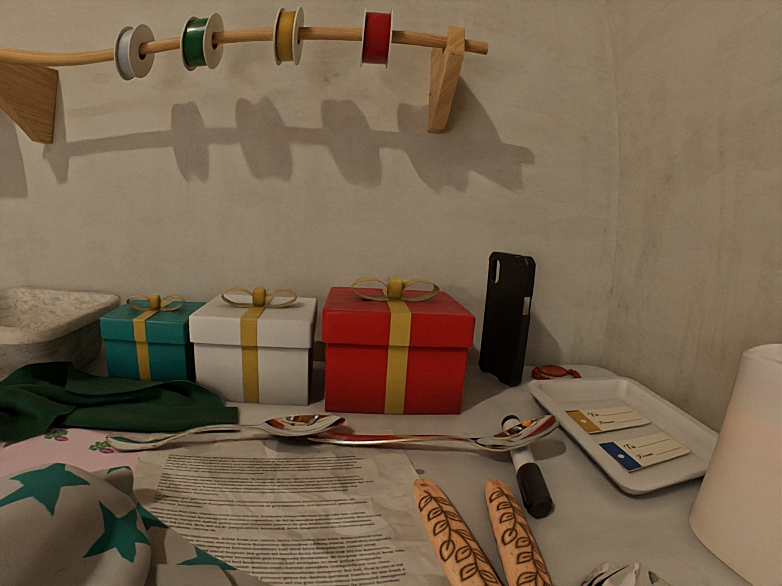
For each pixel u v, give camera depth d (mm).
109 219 515
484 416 399
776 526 156
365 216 542
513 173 546
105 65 474
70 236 512
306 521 230
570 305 581
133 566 142
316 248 544
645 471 270
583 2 509
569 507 244
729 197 325
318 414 386
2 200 490
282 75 505
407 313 378
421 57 513
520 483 261
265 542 204
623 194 548
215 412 360
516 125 536
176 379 398
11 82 402
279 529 218
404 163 535
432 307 417
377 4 496
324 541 213
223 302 445
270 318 389
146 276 532
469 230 554
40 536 126
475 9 505
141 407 344
